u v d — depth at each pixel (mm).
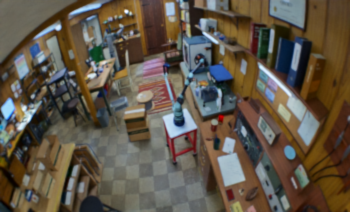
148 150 2396
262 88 1252
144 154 2343
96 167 2148
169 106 3185
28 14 741
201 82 2158
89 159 2030
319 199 374
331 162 397
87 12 4333
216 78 1829
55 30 4231
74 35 4147
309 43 521
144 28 5104
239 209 879
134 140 2574
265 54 984
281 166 755
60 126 3133
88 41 6936
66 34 1916
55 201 858
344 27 205
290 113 871
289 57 733
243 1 1234
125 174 2082
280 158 803
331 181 361
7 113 1601
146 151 2385
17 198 668
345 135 287
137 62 5318
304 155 689
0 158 1216
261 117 996
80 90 2749
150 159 2258
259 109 1164
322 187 442
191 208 1603
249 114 1198
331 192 334
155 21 5042
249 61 1431
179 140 2477
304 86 561
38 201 807
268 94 1164
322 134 516
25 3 491
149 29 5172
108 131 2835
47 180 895
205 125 1612
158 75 4324
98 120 2973
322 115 450
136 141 2570
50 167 1068
